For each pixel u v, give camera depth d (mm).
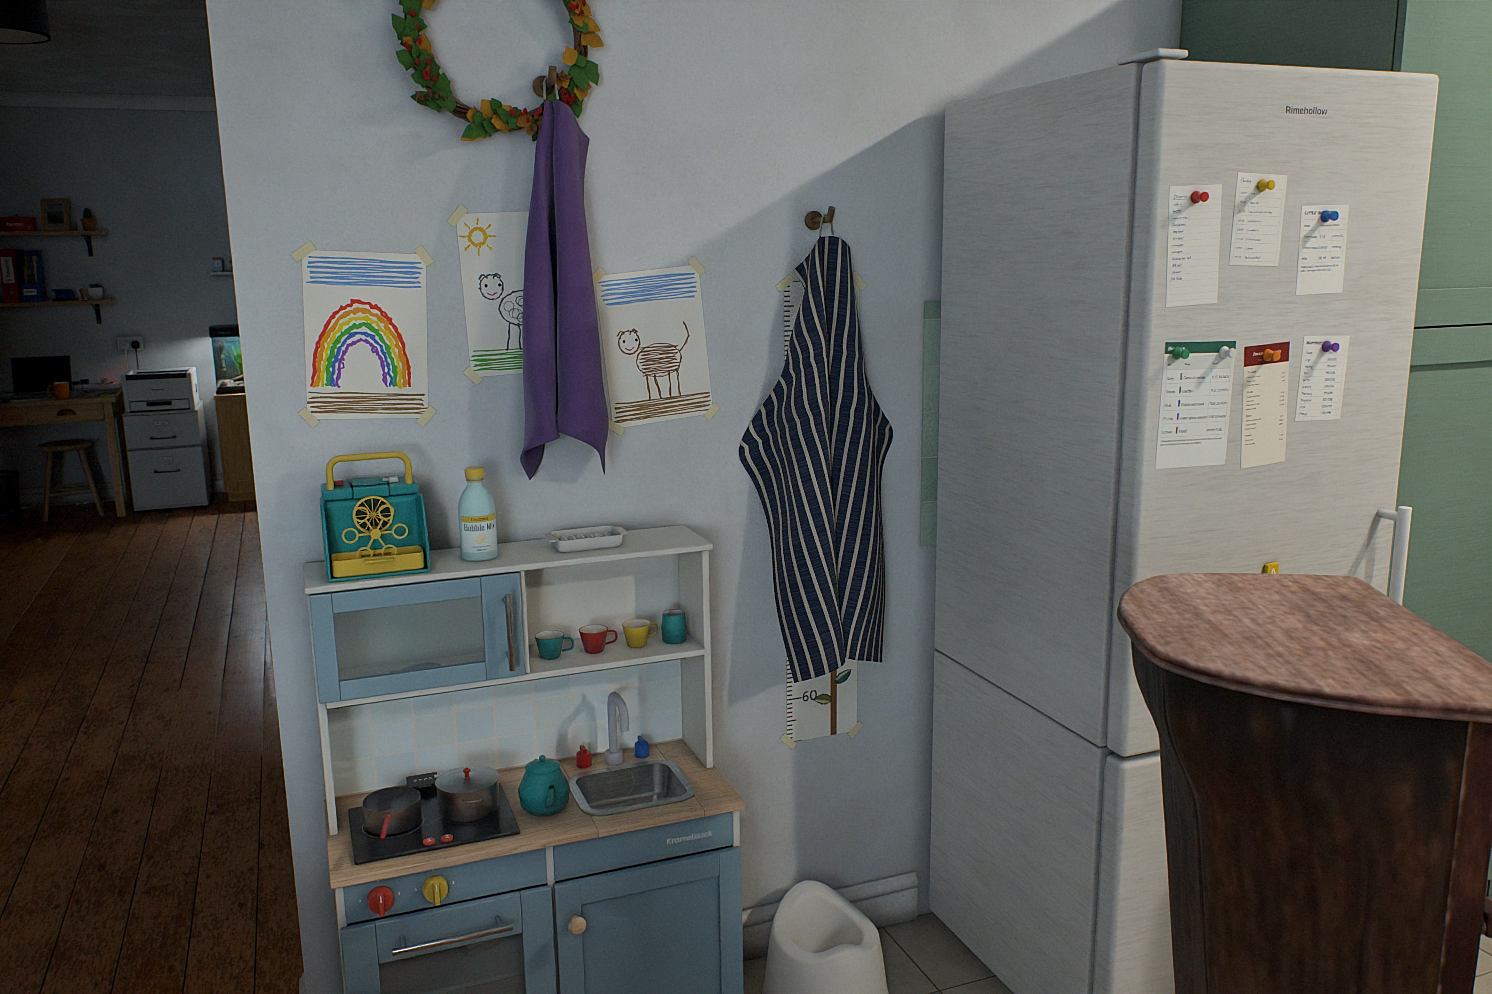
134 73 6454
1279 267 1977
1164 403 1941
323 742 2046
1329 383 2065
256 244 2023
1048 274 2131
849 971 2372
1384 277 2066
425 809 2158
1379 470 2149
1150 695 1333
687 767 2336
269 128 1997
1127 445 1969
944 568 2570
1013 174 2205
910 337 2517
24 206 7242
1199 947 1358
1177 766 1333
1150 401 1931
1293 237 1976
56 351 7449
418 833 2070
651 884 2153
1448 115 2193
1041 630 2248
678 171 2267
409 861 1991
